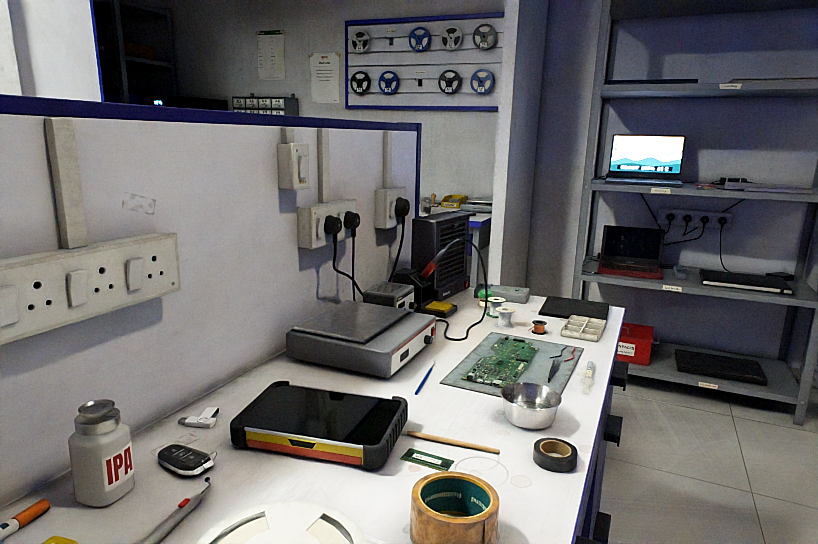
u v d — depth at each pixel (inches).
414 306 51.66
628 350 108.52
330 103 140.43
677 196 114.20
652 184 100.35
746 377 101.69
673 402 103.92
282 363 41.61
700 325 117.62
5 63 66.87
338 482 27.77
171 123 31.44
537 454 29.60
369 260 55.59
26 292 23.98
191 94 156.68
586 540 26.87
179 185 32.46
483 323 51.66
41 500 25.22
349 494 26.88
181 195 32.68
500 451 30.87
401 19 127.91
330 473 28.47
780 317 111.69
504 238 105.99
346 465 29.18
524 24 100.14
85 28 76.73
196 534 24.08
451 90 125.30
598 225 121.33
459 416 34.53
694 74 108.71
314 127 44.25
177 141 31.96
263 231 39.89
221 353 37.41
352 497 26.67
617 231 113.43
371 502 26.35
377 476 28.33
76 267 25.86
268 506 24.90
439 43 125.72
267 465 29.02
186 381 34.82
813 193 92.80
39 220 25.46
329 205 44.99
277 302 42.42
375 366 38.89
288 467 28.89
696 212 112.27
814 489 79.71
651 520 71.83
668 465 83.92
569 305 56.75
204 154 33.93
